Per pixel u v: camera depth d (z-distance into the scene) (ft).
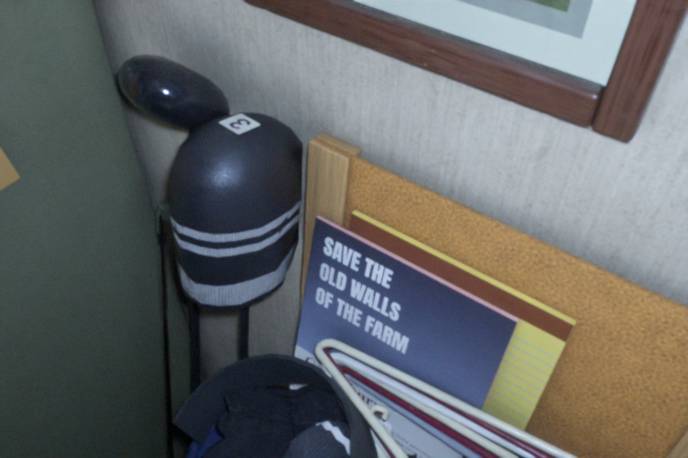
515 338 1.752
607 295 1.541
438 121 1.615
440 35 1.407
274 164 1.790
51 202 2.397
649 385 1.602
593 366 1.678
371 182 1.819
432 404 1.968
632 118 1.230
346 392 1.869
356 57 1.652
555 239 1.617
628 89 1.201
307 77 1.808
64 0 2.086
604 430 1.770
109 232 2.723
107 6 2.199
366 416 1.787
